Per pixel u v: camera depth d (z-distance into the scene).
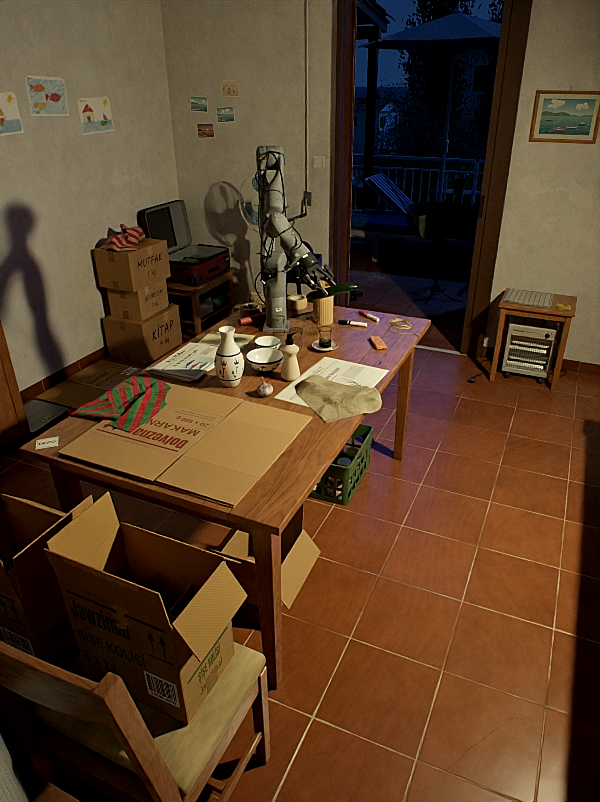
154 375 2.229
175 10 4.002
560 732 1.740
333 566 2.370
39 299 3.596
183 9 3.976
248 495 1.573
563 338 3.511
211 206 4.574
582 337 3.839
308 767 1.662
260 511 1.514
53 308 3.712
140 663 1.268
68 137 3.547
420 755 1.688
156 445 1.773
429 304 5.163
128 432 1.840
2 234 3.265
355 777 1.635
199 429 1.853
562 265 3.696
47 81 3.325
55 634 1.432
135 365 4.091
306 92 3.870
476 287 3.940
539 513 2.646
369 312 2.819
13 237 3.335
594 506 2.684
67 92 3.470
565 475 2.900
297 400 2.042
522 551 2.432
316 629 2.094
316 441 1.808
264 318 2.690
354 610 2.169
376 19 6.477
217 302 4.658
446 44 6.382
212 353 2.366
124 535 1.436
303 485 1.610
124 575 1.475
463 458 3.043
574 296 3.697
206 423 1.885
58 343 3.808
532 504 2.703
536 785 1.605
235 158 4.310
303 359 2.345
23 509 1.616
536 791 1.591
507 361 3.905
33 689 0.950
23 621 1.346
